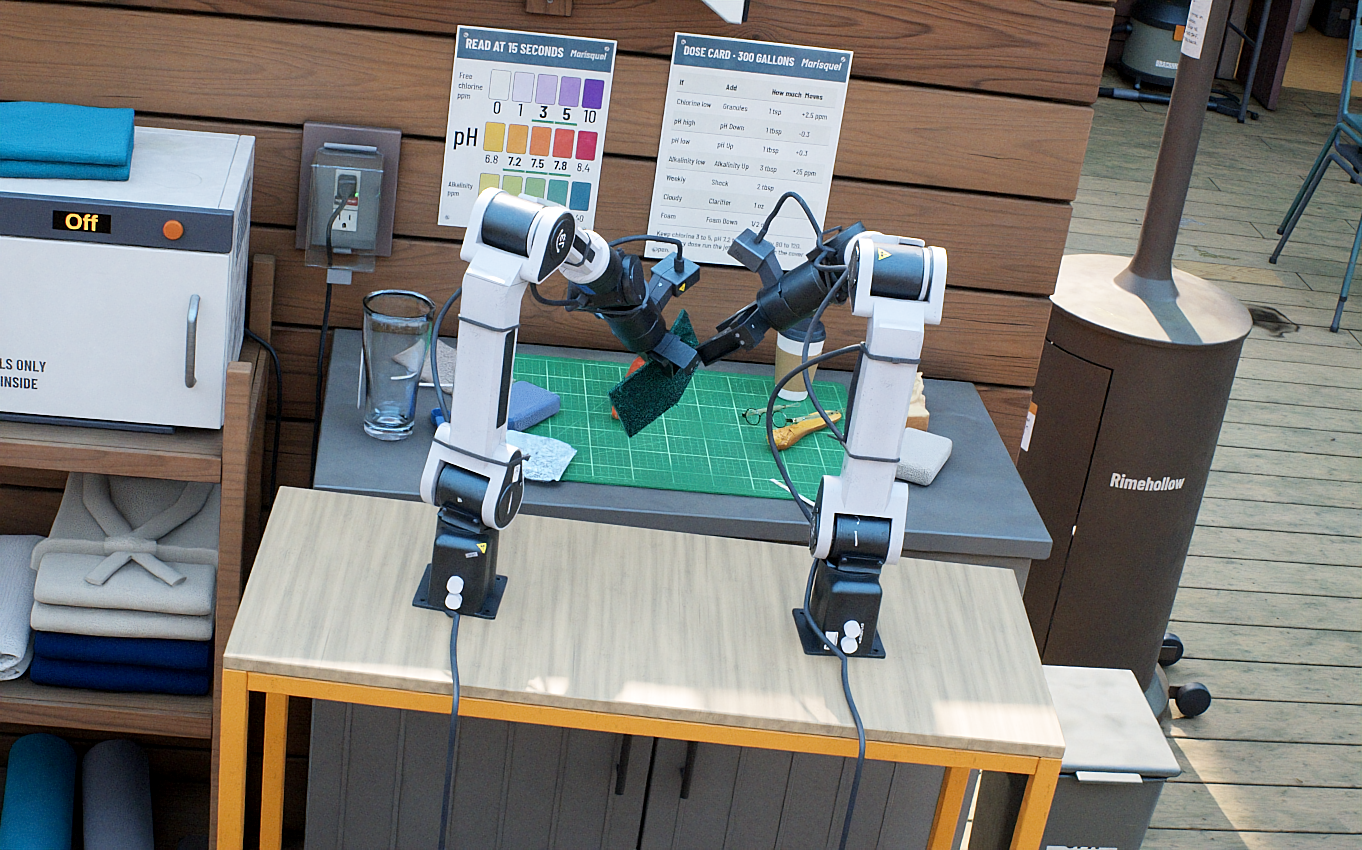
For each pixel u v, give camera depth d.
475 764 2.706
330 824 2.729
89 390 2.556
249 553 3.017
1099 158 7.253
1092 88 2.866
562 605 2.288
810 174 2.883
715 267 2.938
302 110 2.779
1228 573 4.573
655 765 2.732
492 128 2.813
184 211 2.469
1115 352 3.564
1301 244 6.726
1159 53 8.055
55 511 3.004
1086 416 3.624
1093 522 3.693
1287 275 6.427
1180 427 3.620
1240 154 7.566
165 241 2.482
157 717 2.717
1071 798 3.042
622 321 2.419
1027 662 2.308
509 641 2.207
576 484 2.586
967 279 2.976
